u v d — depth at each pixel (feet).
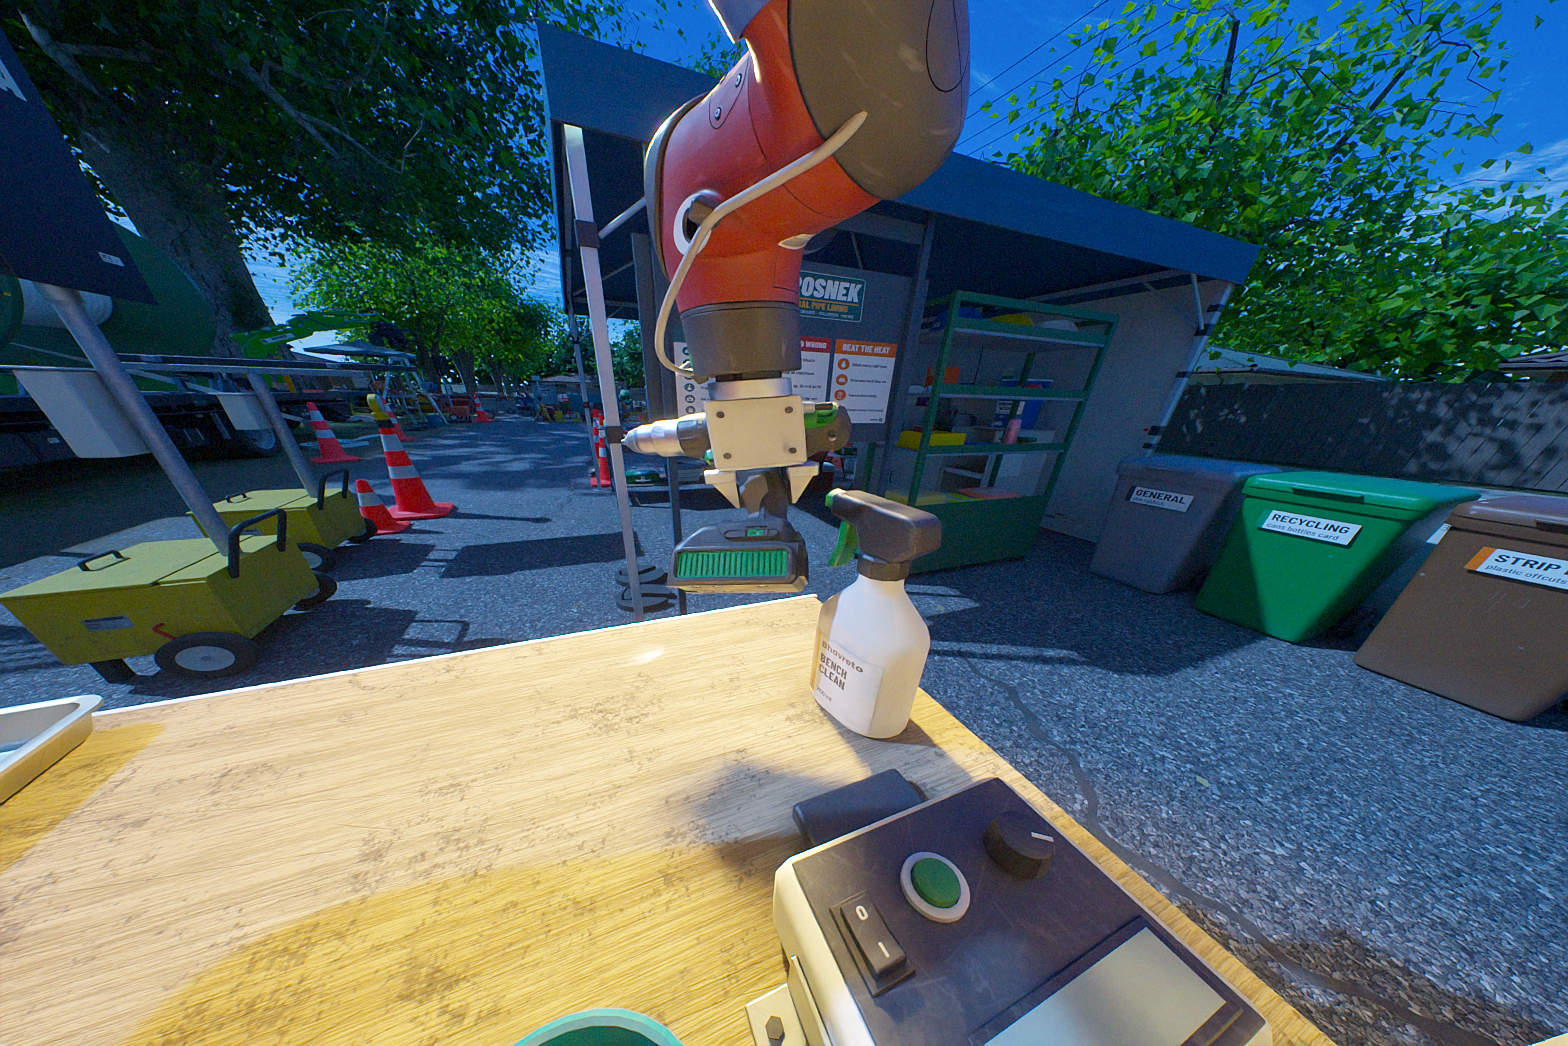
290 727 1.104
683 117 0.734
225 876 0.770
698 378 1.130
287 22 20.922
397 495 10.311
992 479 9.123
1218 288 7.083
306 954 0.668
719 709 1.212
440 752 1.043
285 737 1.073
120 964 0.651
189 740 1.056
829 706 1.182
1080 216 5.263
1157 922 0.599
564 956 0.675
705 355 0.953
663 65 3.306
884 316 5.205
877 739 1.122
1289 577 5.808
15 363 14.996
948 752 1.087
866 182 0.612
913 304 5.181
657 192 0.807
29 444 10.475
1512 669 4.474
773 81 0.511
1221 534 7.027
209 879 0.765
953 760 1.064
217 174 30.622
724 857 0.826
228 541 4.563
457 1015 0.609
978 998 0.517
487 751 1.050
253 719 1.127
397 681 1.286
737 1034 0.598
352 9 18.263
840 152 0.565
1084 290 8.896
